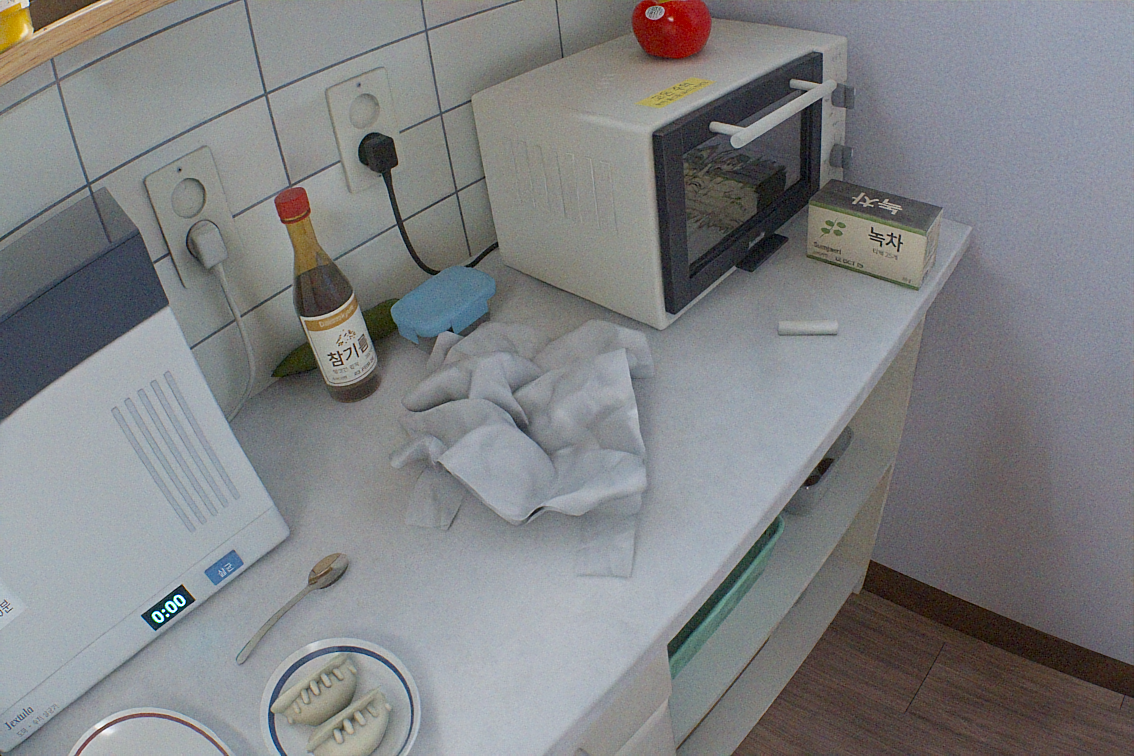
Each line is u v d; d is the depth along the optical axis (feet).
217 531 1.482
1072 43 2.191
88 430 1.146
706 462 1.905
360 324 2.115
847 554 4.302
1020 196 2.635
